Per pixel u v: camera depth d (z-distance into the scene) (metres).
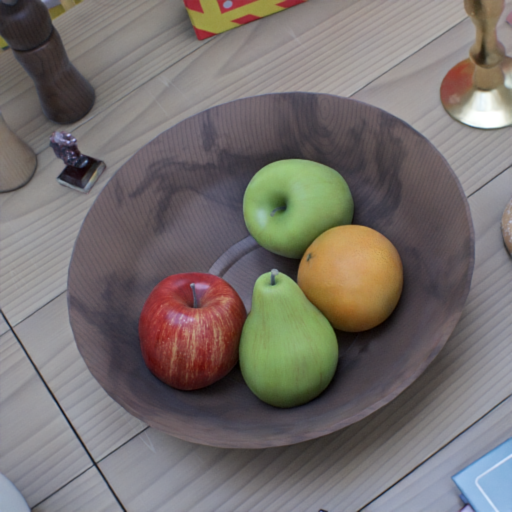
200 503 0.710
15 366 0.805
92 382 0.781
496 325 0.732
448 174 0.701
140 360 0.725
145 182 0.778
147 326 0.688
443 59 0.875
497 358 0.718
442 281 0.690
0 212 0.894
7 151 0.874
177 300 0.688
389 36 0.903
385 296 0.693
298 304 0.662
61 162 0.909
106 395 0.773
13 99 0.967
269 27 0.941
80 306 0.716
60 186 0.894
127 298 0.756
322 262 0.693
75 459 0.750
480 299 0.746
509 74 0.833
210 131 0.785
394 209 0.756
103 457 0.746
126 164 0.769
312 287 0.698
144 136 0.903
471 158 0.814
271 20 0.946
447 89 0.849
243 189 0.803
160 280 0.778
